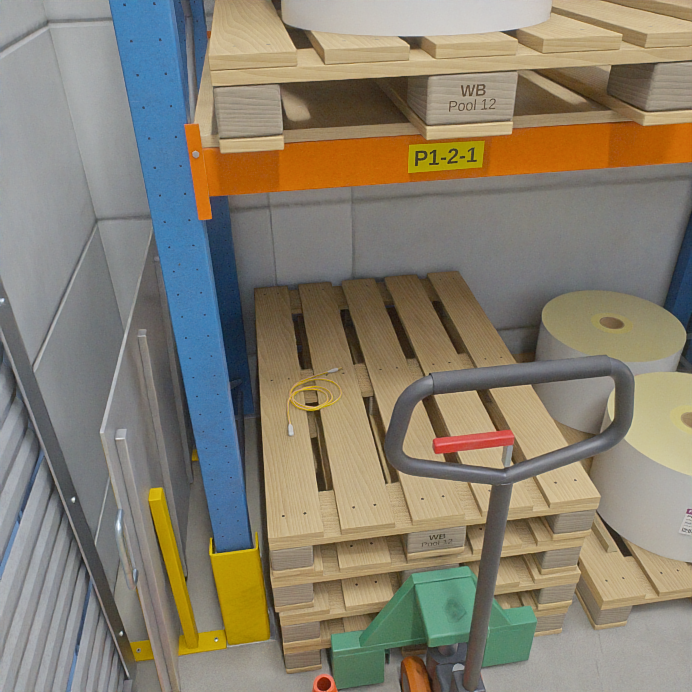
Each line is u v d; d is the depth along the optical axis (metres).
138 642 1.890
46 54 1.881
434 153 1.179
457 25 1.026
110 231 2.303
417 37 1.069
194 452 2.552
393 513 1.566
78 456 1.815
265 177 1.160
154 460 1.655
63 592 1.390
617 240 2.623
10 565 1.148
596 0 1.360
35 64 1.773
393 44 0.971
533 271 2.647
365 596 1.682
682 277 2.681
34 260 1.618
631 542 1.982
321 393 1.925
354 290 2.442
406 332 2.211
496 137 1.180
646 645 1.859
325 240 2.440
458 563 1.649
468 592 1.511
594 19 1.154
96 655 1.533
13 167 1.538
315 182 1.178
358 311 2.313
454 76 1.002
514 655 1.774
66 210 1.927
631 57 1.024
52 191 1.813
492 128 1.054
